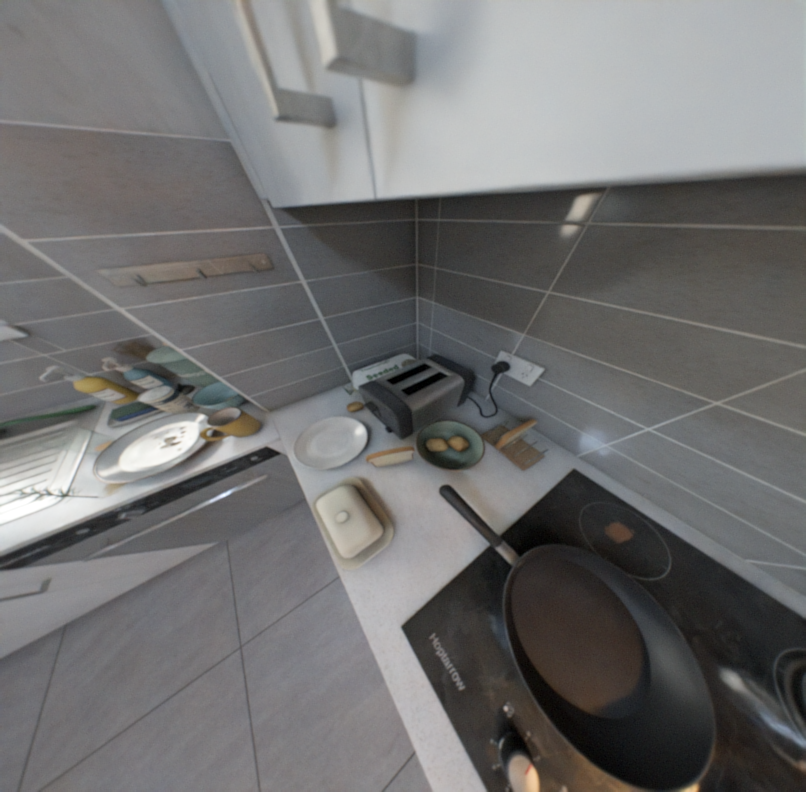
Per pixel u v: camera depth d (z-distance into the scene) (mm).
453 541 395
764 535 321
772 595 332
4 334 525
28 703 713
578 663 282
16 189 226
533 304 379
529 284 364
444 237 436
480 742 244
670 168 55
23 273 485
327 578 939
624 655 286
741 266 205
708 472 328
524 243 333
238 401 648
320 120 124
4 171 217
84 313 578
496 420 615
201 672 754
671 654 273
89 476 509
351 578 358
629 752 225
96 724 681
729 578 345
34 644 811
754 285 206
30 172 223
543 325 388
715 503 346
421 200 426
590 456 487
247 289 398
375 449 549
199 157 269
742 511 324
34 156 219
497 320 459
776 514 295
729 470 306
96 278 297
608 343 327
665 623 287
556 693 264
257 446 566
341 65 76
